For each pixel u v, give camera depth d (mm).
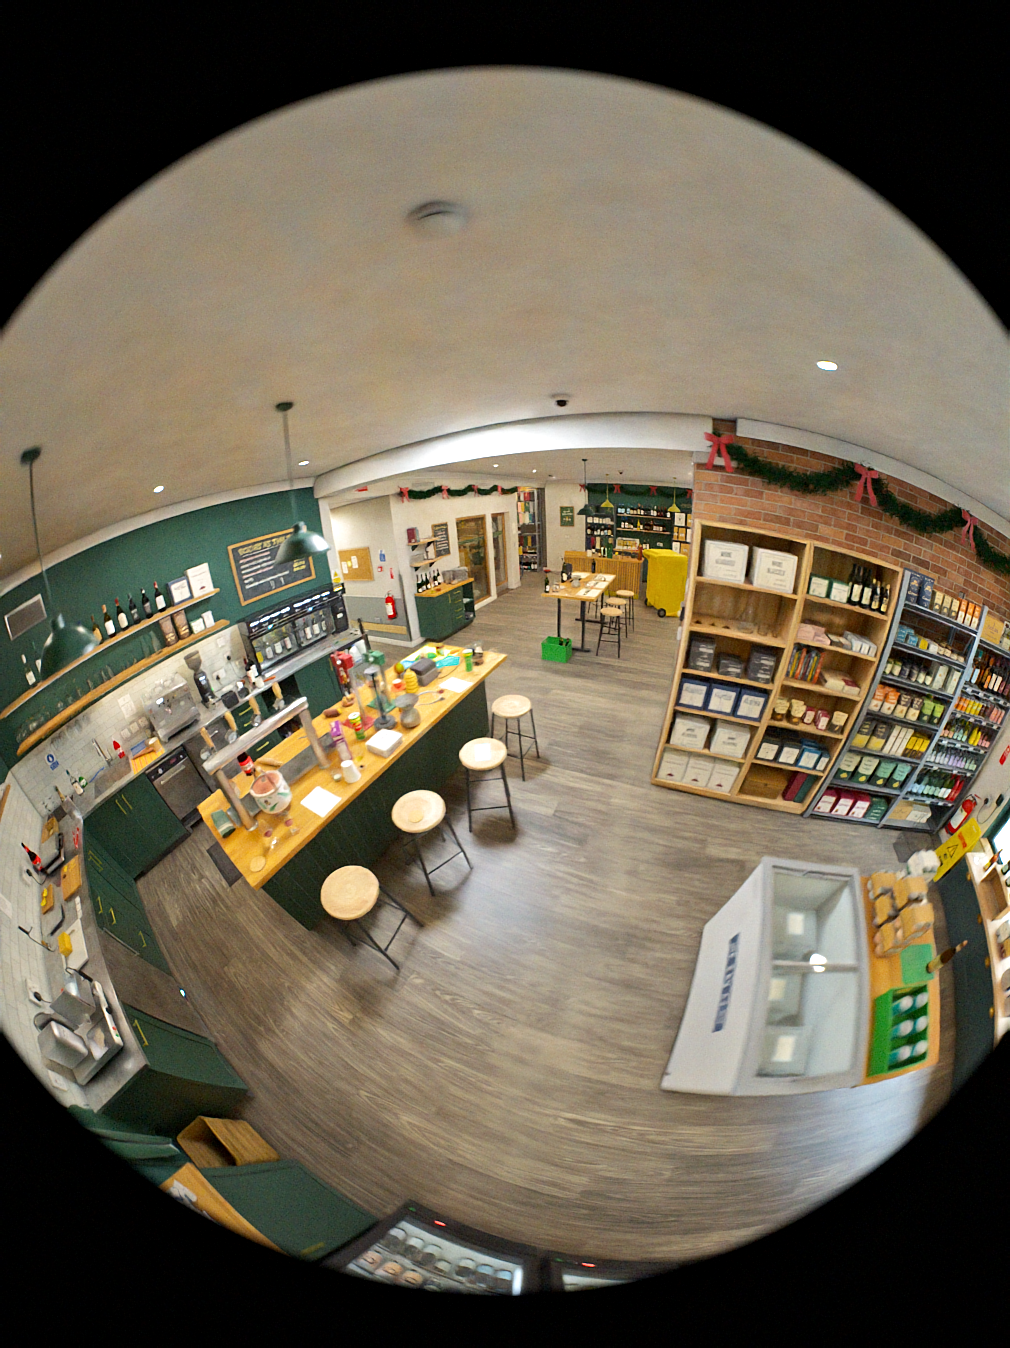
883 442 822
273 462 2080
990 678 762
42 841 744
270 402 988
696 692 2262
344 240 246
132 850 1614
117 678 1766
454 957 1654
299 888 1639
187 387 546
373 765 1898
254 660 3053
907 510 1011
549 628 6248
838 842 1807
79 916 572
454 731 3018
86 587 1411
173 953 1217
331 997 1327
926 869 584
